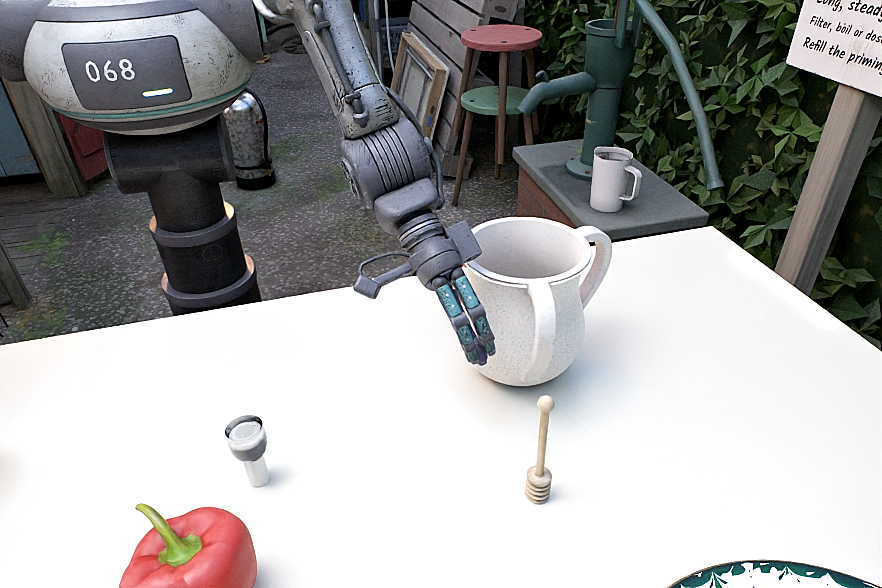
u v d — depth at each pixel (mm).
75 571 451
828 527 466
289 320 699
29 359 653
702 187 1807
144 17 614
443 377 614
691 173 1867
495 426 559
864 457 520
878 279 1337
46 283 2202
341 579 441
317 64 475
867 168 1230
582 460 525
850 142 1123
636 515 479
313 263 2272
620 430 551
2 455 544
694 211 1645
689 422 557
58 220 2610
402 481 511
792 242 1285
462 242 495
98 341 675
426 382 609
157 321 703
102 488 512
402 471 519
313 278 2188
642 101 2039
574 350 566
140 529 479
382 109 478
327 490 505
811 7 1131
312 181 2879
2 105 2577
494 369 562
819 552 450
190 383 616
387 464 526
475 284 544
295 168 3011
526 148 2043
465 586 435
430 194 485
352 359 640
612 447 535
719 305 704
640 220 1611
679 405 575
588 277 613
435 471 519
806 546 454
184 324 697
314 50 467
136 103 637
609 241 582
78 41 603
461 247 495
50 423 575
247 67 718
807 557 447
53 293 2147
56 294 2141
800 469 511
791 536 461
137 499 502
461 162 2527
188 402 594
